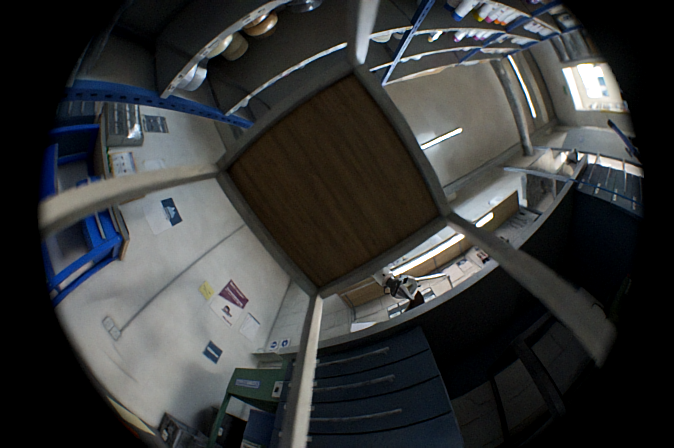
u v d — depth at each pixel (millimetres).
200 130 2053
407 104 2122
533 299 549
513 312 555
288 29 474
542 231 419
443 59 1104
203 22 179
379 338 530
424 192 398
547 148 1055
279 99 911
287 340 1537
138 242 767
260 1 182
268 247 410
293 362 559
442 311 498
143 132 962
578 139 857
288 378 481
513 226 1213
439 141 2132
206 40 206
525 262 151
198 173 280
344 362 490
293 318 1881
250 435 282
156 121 1161
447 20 456
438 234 1993
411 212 412
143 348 388
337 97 340
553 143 1628
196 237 1470
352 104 345
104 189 74
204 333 1000
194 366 691
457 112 2433
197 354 797
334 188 397
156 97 226
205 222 1684
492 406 255
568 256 441
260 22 259
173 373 478
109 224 387
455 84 2272
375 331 525
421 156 349
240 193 396
